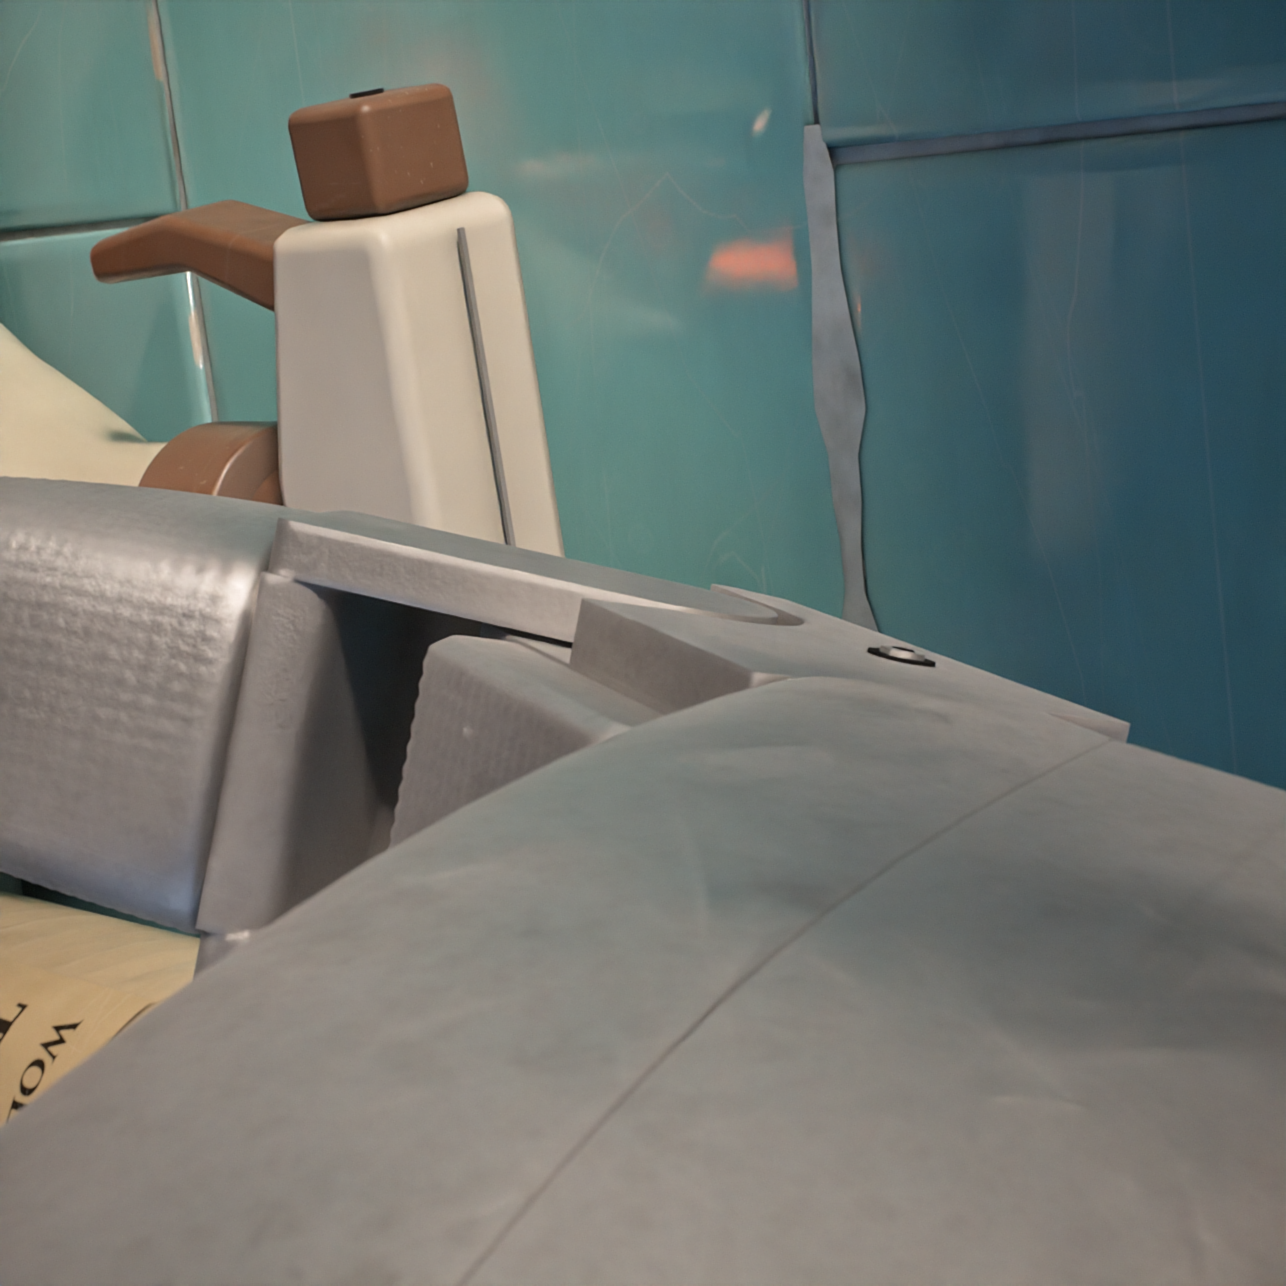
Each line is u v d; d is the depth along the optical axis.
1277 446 0.300
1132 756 0.082
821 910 0.060
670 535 0.375
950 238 0.327
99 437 0.362
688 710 0.082
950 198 0.325
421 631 0.139
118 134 0.451
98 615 0.129
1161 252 0.305
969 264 0.325
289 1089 0.052
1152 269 0.306
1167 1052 0.055
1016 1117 0.051
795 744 0.076
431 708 0.121
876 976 0.057
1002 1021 0.055
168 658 0.128
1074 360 0.317
